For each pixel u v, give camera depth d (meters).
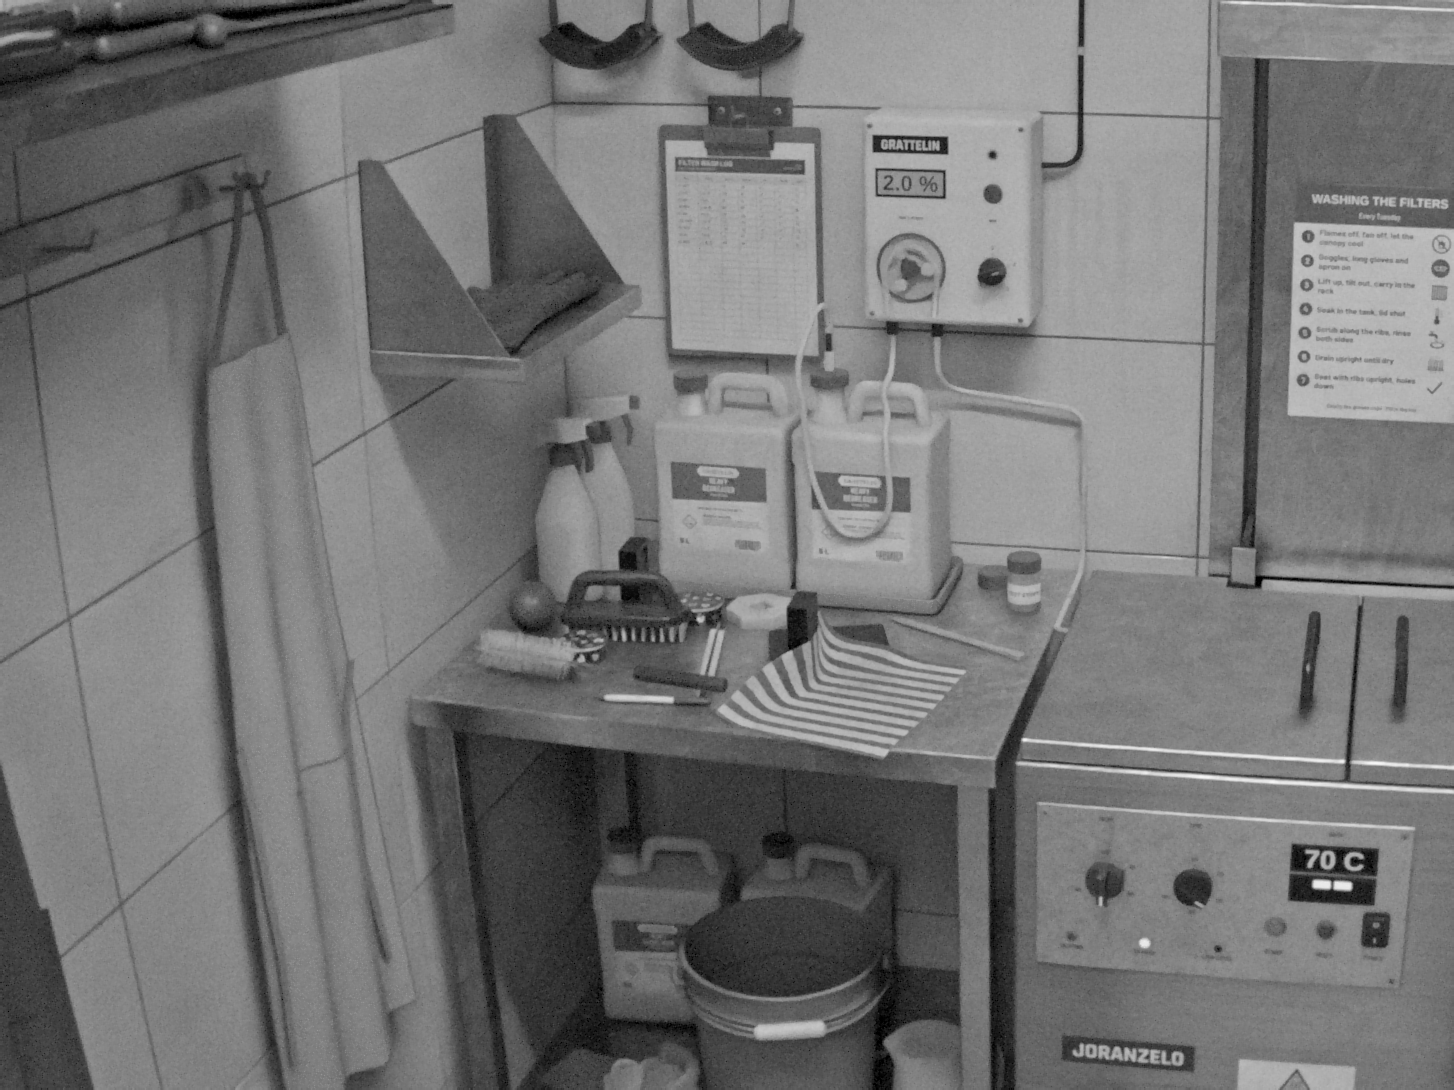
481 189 2.559
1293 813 2.083
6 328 1.598
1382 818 2.067
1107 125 2.647
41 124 1.260
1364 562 2.595
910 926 2.986
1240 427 2.582
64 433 1.689
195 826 1.910
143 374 1.815
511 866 2.709
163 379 1.851
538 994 2.801
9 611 1.608
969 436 2.782
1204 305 2.684
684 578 2.699
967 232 2.610
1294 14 2.443
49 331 1.661
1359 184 2.483
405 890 2.384
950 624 2.601
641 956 2.772
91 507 1.734
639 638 2.539
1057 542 2.796
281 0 1.707
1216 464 2.599
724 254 2.756
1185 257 2.671
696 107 2.740
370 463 2.288
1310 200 2.497
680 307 2.786
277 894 2.010
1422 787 2.056
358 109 2.220
